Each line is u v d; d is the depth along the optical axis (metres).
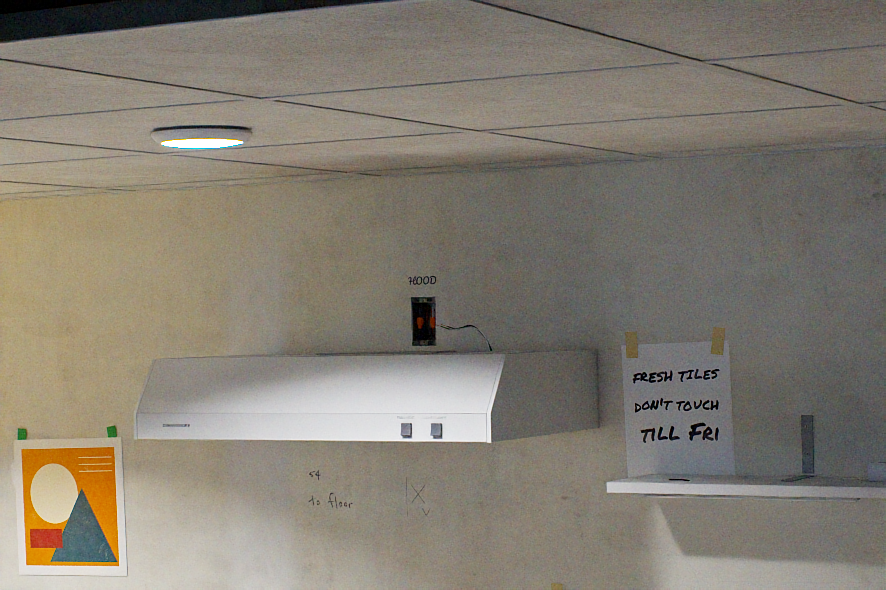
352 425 3.707
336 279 4.255
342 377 3.765
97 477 4.544
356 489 4.232
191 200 4.428
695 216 3.879
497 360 3.634
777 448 3.803
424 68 2.431
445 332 4.133
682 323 3.892
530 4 1.955
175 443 4.448
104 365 4.538
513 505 4.061
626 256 3.946
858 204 3.730
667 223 3.906
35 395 4.630
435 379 3.669
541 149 3.631
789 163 3.792
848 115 3.130
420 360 3.709
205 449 4.410
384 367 3.735
